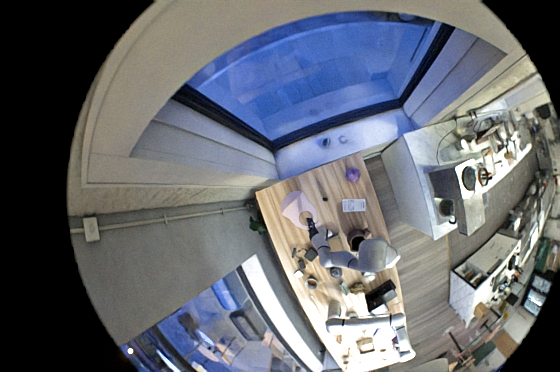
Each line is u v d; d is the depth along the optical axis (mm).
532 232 911
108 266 187
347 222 1195
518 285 1531
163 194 630
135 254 441
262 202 1259
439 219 1193
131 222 473
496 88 431
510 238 1317
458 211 862
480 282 1404
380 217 1169
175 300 592
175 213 903
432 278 2105
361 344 1123
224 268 1212
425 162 1257
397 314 809
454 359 1850
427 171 1257
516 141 964
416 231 2140
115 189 263
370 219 1177
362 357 1192
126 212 453
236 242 1532
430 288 2106
